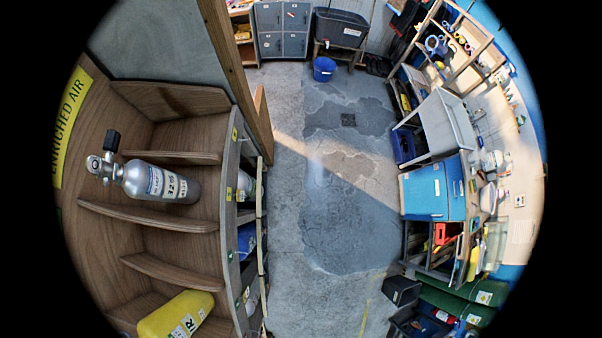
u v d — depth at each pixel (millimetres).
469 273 378
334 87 1739
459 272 448
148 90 273
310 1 907
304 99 1661
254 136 801
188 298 237
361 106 1695
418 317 828
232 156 461
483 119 634
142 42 141
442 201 828
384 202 1428
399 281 1048
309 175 1451
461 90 836
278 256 1251
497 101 402
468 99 773
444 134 820
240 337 266
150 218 234
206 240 379
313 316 1080
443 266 970
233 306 308
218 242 382
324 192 1421
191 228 277
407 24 901
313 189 1422
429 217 951
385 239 1331
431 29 765
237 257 435
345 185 1448
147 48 168
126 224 270
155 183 214
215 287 289
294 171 1455
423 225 1186
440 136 870
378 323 1028
